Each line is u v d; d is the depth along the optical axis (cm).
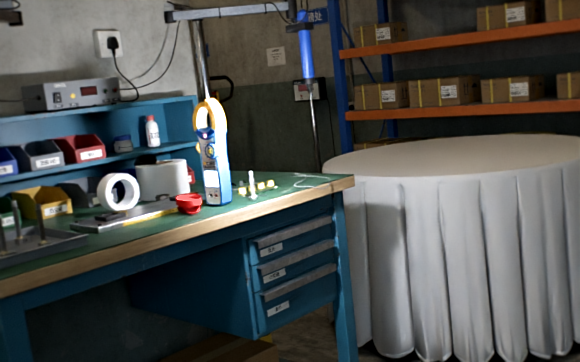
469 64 437.2
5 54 200.2
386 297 262.4
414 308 257.2
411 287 256.9
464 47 437.3
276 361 220.7
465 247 245.6
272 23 547.4
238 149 605.1
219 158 176.6
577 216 251.0
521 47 411.8
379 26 410.8
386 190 256.5
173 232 158.8
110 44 219.8
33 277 133.5
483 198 244.3
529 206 243.5
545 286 247.5
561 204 247.4
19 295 134.6
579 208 251.3
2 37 199.4
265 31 554.4
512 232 243.7
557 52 397.7
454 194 244.5
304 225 196.2
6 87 200.7
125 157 208.5
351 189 270.2
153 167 198.7
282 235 189.4
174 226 160.1
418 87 397.5
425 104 396.5
